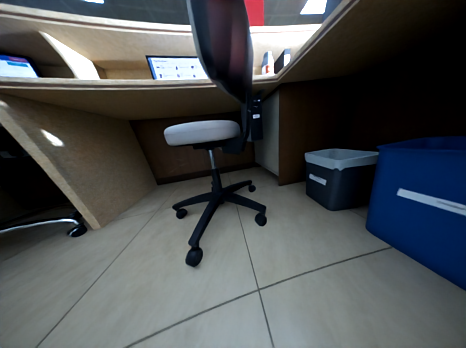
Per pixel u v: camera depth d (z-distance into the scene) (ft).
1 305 1.392
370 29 1.292
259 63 3.652
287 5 7.254
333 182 1.741
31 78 1.564
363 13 1.086
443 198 0.977
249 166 4.862
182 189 3.639
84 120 2.433
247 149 4.617
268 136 3.136
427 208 1.056
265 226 1.786
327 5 1.384
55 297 1.348
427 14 1.282
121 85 1.721
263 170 4.385
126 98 2.031
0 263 1.945
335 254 1.317
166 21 7.147
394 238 1.305
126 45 2.528
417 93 1.892
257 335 0.883
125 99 2.067
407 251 1.244
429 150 0.963
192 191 3.390
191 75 2.962
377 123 2.326
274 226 1.766
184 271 1.341
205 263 1.387
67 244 2.073
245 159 4.738
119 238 1.999
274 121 2.684
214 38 0.887
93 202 2.295
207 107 3.103
